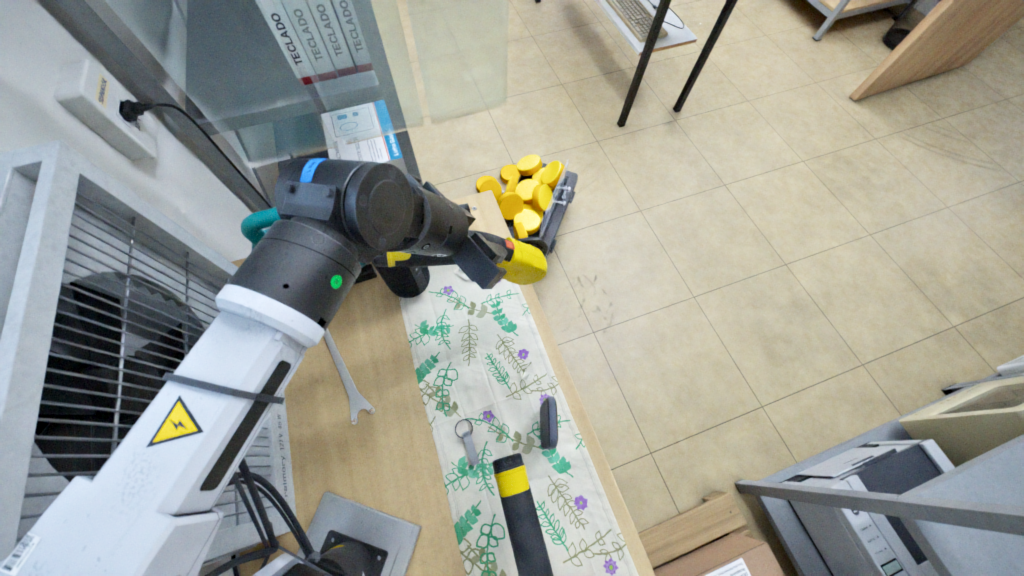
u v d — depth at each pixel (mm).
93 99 488
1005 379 1156
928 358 1405
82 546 152
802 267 1569
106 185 361
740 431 1289
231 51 785
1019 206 1714
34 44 466
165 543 156
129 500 161
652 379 1364
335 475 561
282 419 539
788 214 1686
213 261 494
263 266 200
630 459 1249
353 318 668
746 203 1710
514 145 1854
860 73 2109
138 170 576
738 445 1270
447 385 618
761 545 960
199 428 175
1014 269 1572
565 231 1638
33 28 472
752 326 1454
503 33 2243
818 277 1549
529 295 690
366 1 613
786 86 2057
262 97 726
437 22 2286
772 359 1399
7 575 147
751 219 1672
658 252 1595
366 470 564
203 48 789
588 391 1344
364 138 1018
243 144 923
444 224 322
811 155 1840
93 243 368
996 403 1006
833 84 2067
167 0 829
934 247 1616
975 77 2101
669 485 1217
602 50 2180
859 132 1910
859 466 1032
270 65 767
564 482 558
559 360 638
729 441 1275
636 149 1848
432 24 2277
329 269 216
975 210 1703
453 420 594
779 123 1933
